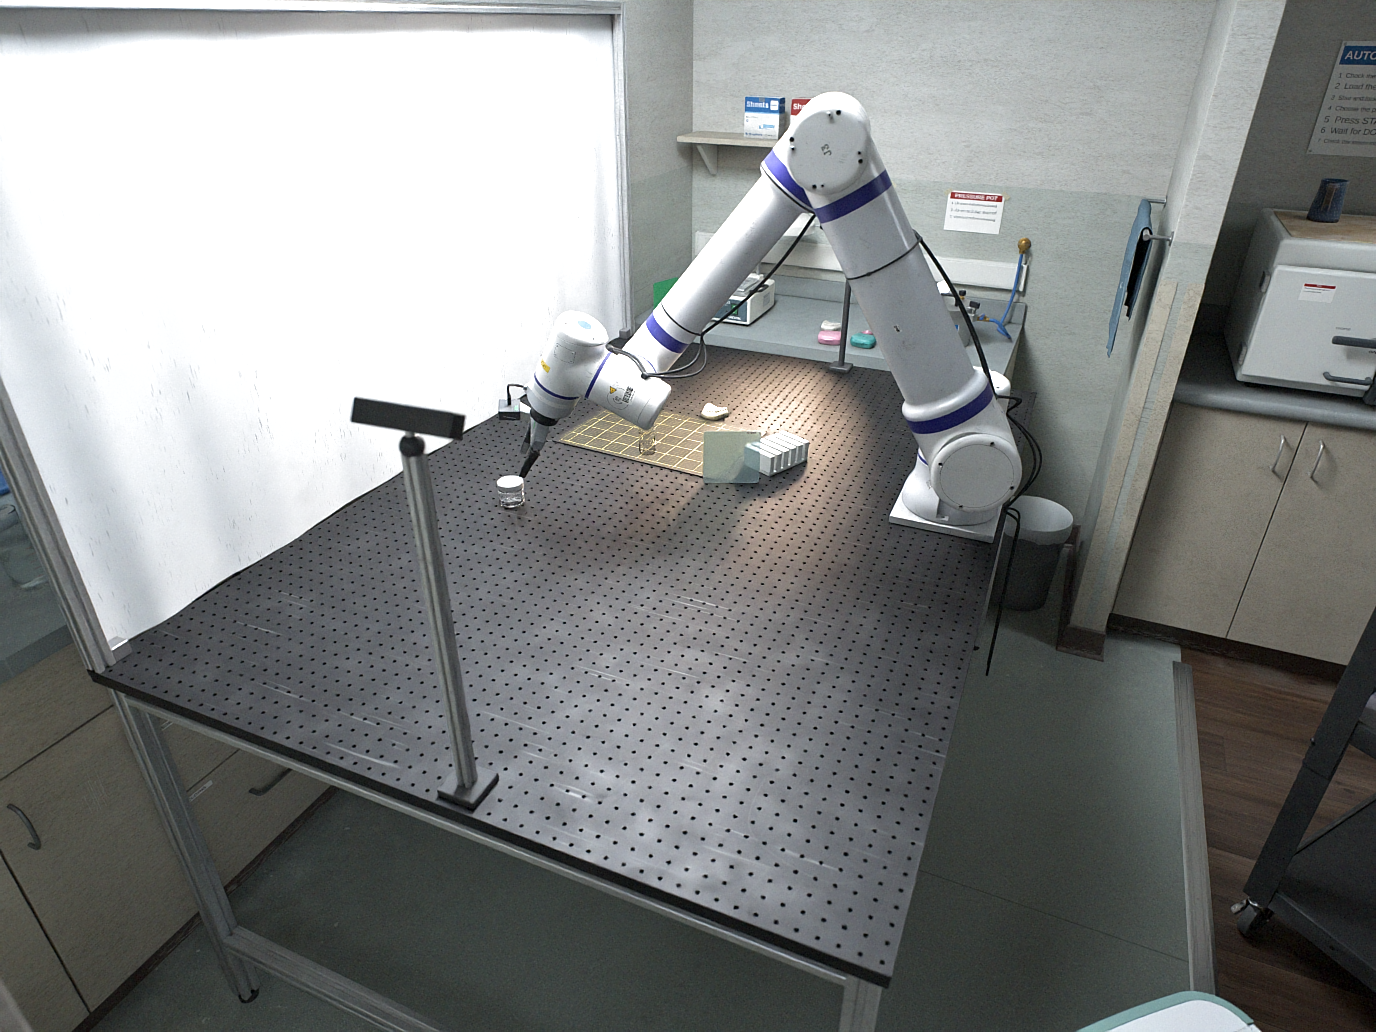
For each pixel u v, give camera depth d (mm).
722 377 2580
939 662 1445
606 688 1383
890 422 2301
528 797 1189
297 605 1572
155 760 1512
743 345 3013
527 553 1729
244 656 1446
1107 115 2790
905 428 2268
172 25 1340
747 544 1764
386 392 1936
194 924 1995
